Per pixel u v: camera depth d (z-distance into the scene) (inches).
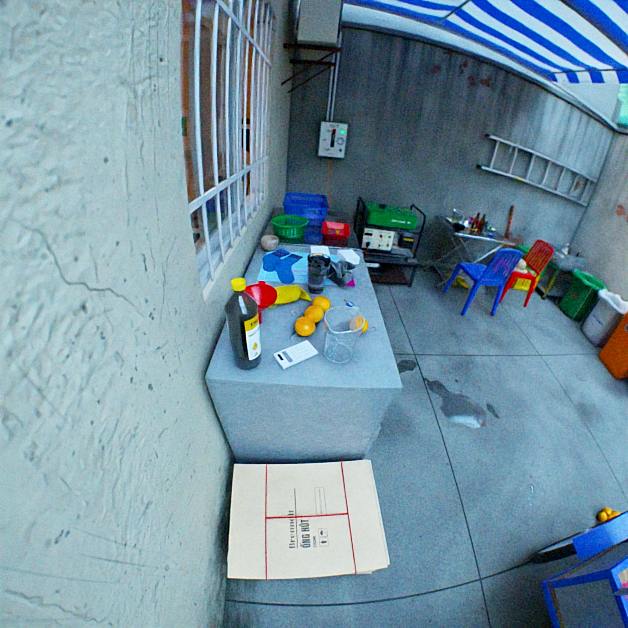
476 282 91.98
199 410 27.25
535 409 64.72
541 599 26.50
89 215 10.15
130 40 8.77
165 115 14.75
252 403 30.25
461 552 36.92
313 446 37.82
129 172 12.62
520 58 67.09
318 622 27.70
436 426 60.50
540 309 111.43
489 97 80.93
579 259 106.52
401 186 107.33
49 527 6.47
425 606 29.49
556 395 68.94
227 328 33.81
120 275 13.39
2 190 5.25
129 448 13.95
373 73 79.11
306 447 38.03
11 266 6.21
